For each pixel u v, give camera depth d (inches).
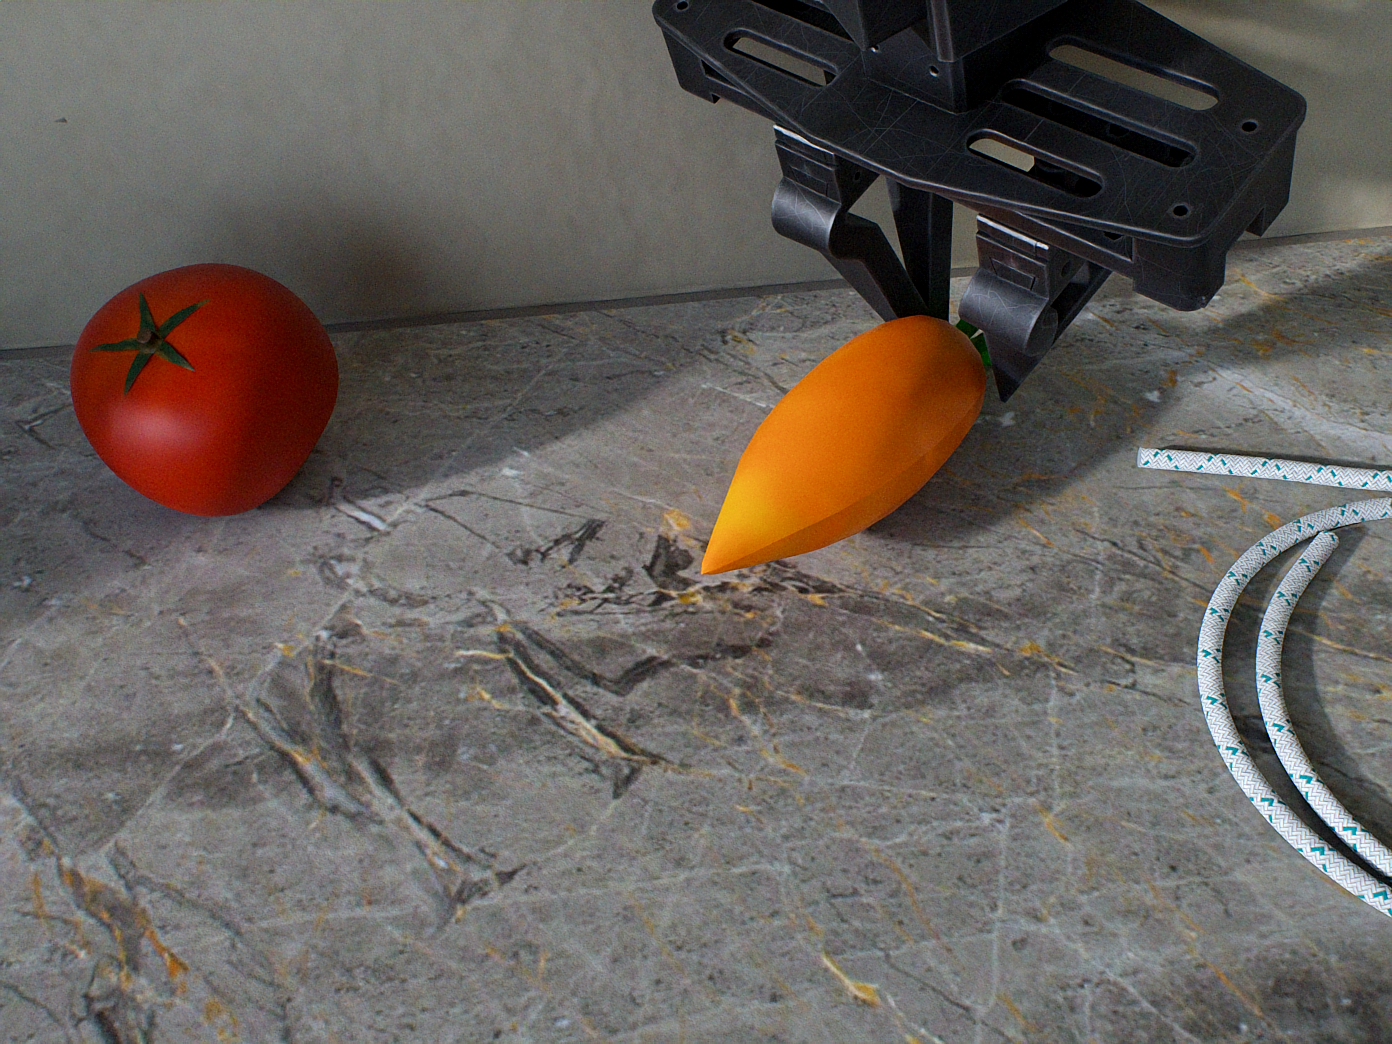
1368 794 13.99
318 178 17.63
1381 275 19.28
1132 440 17.24
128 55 16.37
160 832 13.77
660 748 14.34
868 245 16.04
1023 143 13.26
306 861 13.54
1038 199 12.92
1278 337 18.47
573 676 14.94
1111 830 13.72
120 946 13.01
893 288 16.70
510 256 18.69
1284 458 17.02
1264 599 15.59
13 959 12.95
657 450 17.17
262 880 13.42
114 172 17.26
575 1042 12.37
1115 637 15.25
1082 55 17.90
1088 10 13.83
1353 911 13.18
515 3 16.52
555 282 19.04
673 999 12.62
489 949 12.94
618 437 17.32
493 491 16.73
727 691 14.80
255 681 14.93
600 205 18.37
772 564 15.96
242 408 15.07
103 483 16.85
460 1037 12.41
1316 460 16.99
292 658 15.13
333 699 14.77
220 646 15.24
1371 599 15.59
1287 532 15.94
